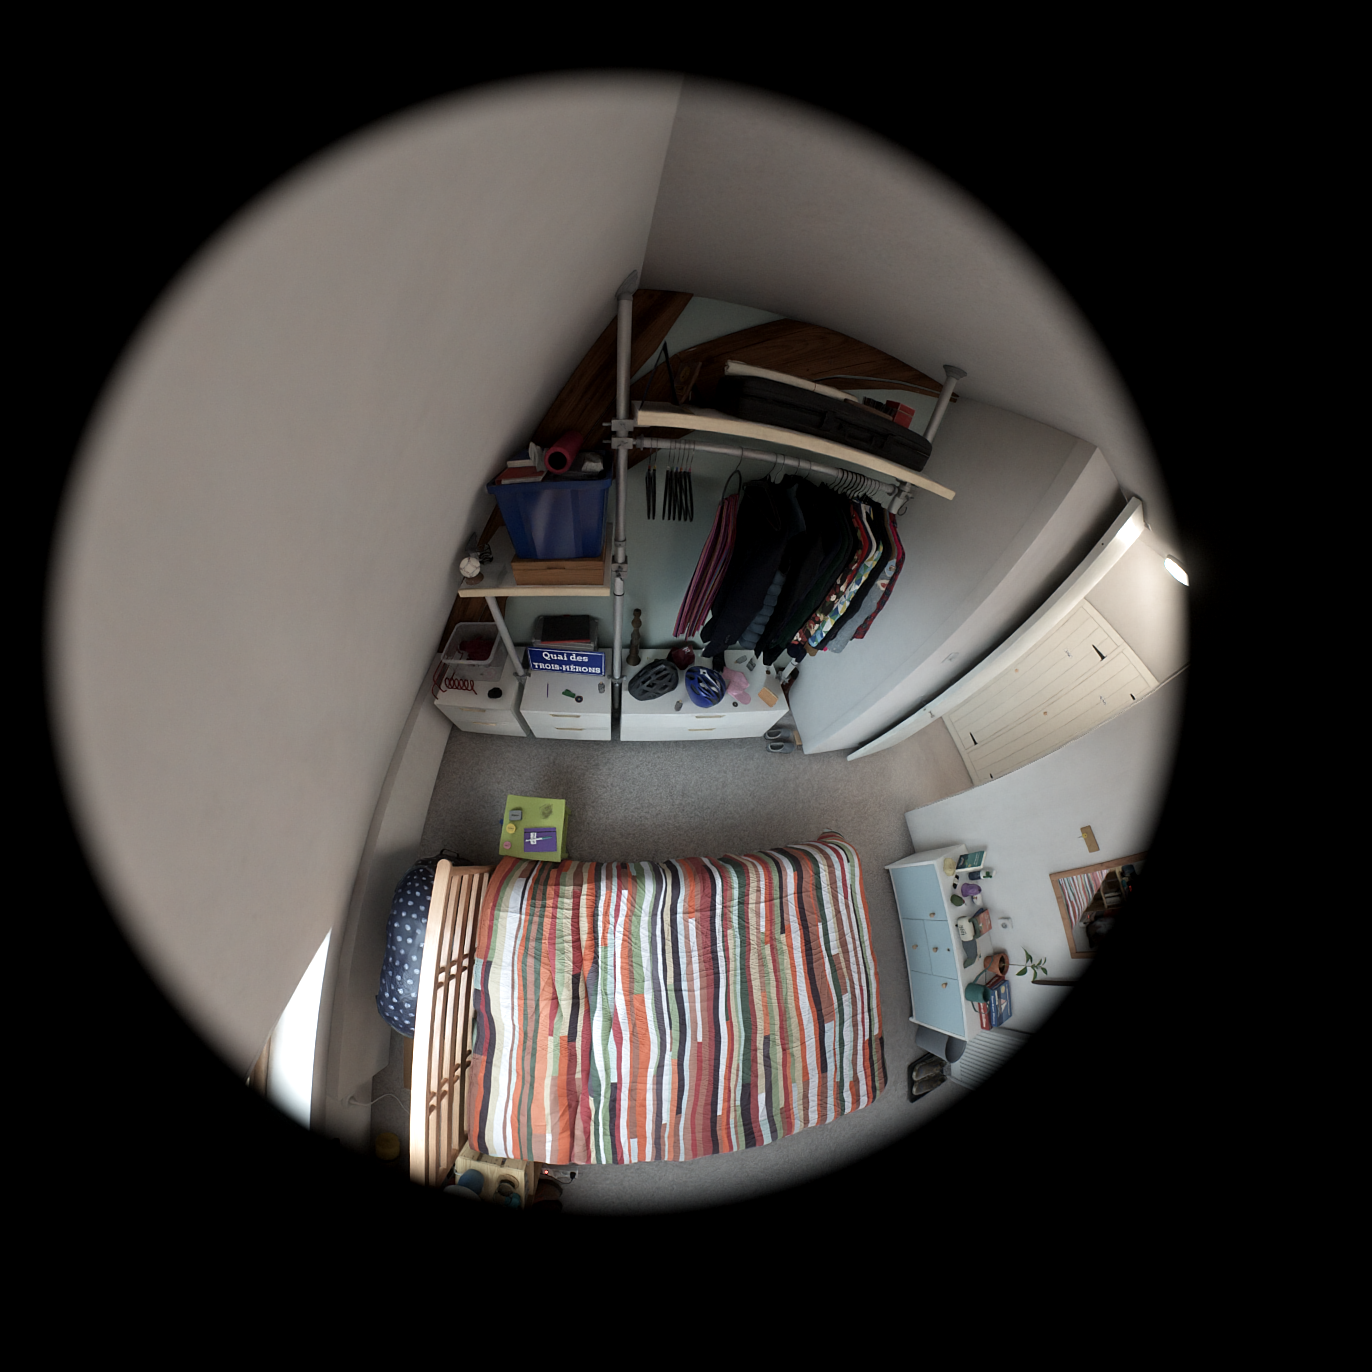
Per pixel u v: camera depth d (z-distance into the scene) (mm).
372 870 1029
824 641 1230
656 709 1647
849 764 1863
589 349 715
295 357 60
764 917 915
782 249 237
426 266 81
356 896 899
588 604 1712
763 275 357
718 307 600
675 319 626
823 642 1236
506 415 488
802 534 802
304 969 242
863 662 1436
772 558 863
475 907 922
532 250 138
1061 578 489
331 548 194
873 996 539
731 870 1112
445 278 102
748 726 1803
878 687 1292
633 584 1591
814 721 1896
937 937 688
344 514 189
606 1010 676
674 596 1653
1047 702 938
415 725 1639
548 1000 653
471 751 1979
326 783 369
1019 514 468
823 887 967
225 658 100
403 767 1470
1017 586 582
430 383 190
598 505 731
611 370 771
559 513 742
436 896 721
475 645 1734
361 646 382
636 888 1058
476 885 985
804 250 219
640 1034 603
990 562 627
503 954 742
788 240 206
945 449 722
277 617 149
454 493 500
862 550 801
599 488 675
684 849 1567
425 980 510
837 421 540
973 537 689
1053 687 898
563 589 930
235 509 76
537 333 311
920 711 1255
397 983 569
